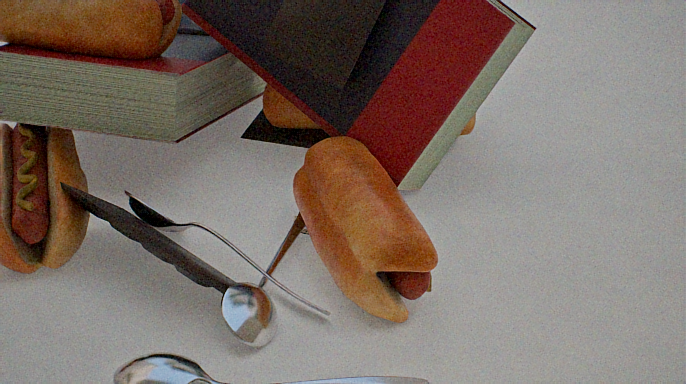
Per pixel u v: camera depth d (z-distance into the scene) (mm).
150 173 1198
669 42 1371
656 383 989
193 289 1074
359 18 1132
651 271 1088
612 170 1198
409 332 1033
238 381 993
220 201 1165
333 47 1136
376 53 1140
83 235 1091
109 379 995
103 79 1122
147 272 1091
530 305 1057
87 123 1131
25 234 1065
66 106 1133
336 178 1077
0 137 1159
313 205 1088
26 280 1084
